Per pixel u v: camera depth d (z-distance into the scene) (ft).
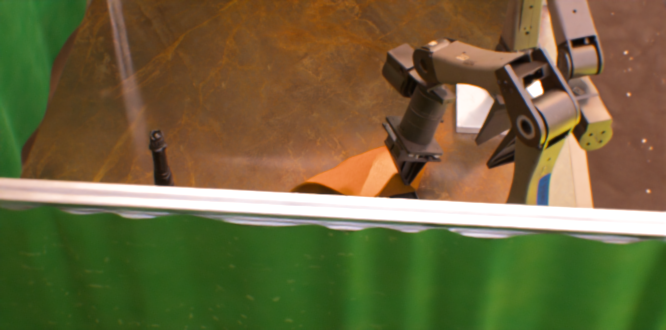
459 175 6.507
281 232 3.637
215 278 3.879
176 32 7.547
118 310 4.054
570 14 5.707
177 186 6.455
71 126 6.847
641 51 11.381
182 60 7.321
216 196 3.720
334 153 6.652
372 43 7.443
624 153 10.261
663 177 10.026
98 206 3.711
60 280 3.979
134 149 6.690
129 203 3.695
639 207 9.751
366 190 6.140
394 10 7.717
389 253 3.693
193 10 7.732
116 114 6.927
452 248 3.651
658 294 3.736
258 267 3.763
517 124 4.945
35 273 3.920
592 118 5.659
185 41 7.472
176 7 7.760
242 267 3.785
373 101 7.002
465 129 6.755
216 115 6.914
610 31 11.634
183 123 6.860
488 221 3.624
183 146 6.706
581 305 3.813
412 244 3.637
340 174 6.154
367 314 3.956
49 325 4.152
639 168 10.114
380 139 6.741
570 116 4.889
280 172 6.535
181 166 6.578
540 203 5.335
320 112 6.928
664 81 11.024
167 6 7.769
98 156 6.646
